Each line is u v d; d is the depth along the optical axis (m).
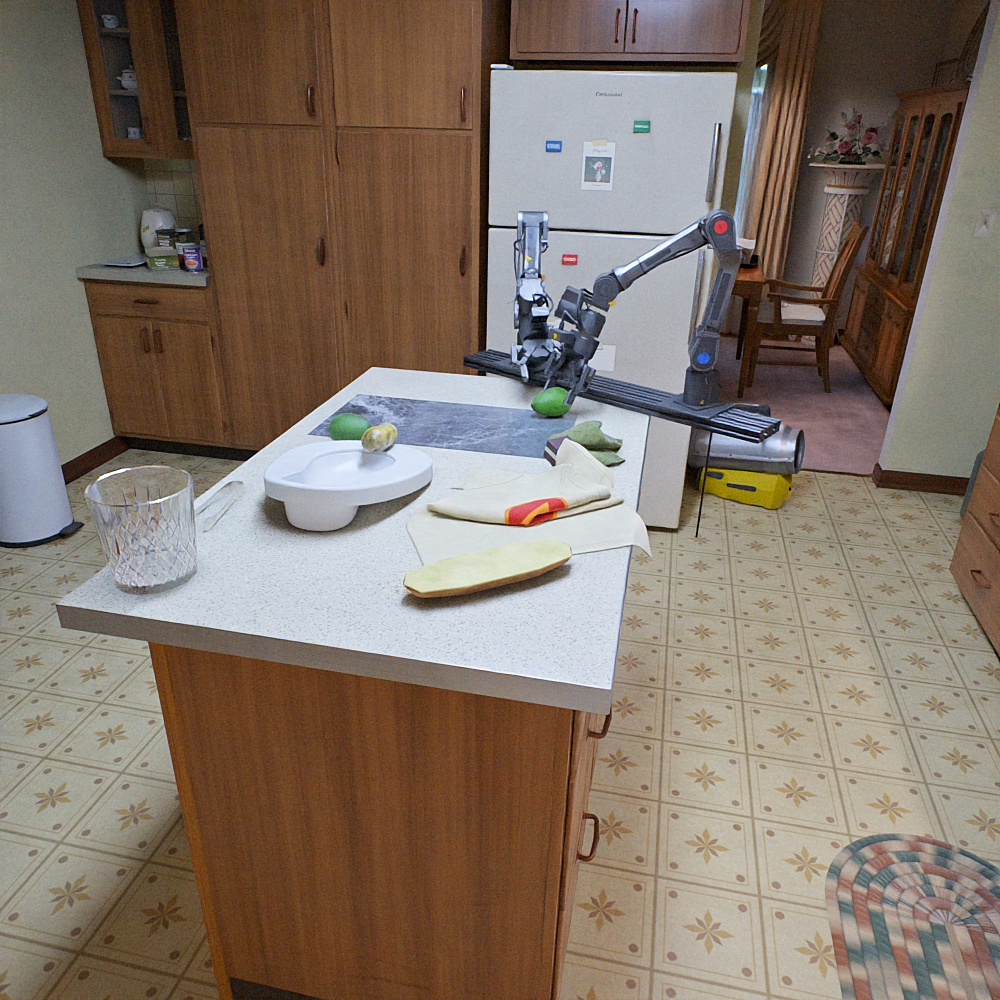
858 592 2.965
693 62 3.296
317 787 1.220
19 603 2.769
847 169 5.635
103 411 3.885
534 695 1.019
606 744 2.204
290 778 1.225
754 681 2.472
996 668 2.561
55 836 1.881
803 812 2.000
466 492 1.497
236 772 1.245
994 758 2.190
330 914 1.342
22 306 3.328
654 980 1.597
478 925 1.274
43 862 1.815
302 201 3.271
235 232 3.387
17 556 3.062
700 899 1.768
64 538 3.200
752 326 4.876
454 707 1.096
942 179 4.168
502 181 2.886
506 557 1.221
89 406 3.786
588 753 1.498
